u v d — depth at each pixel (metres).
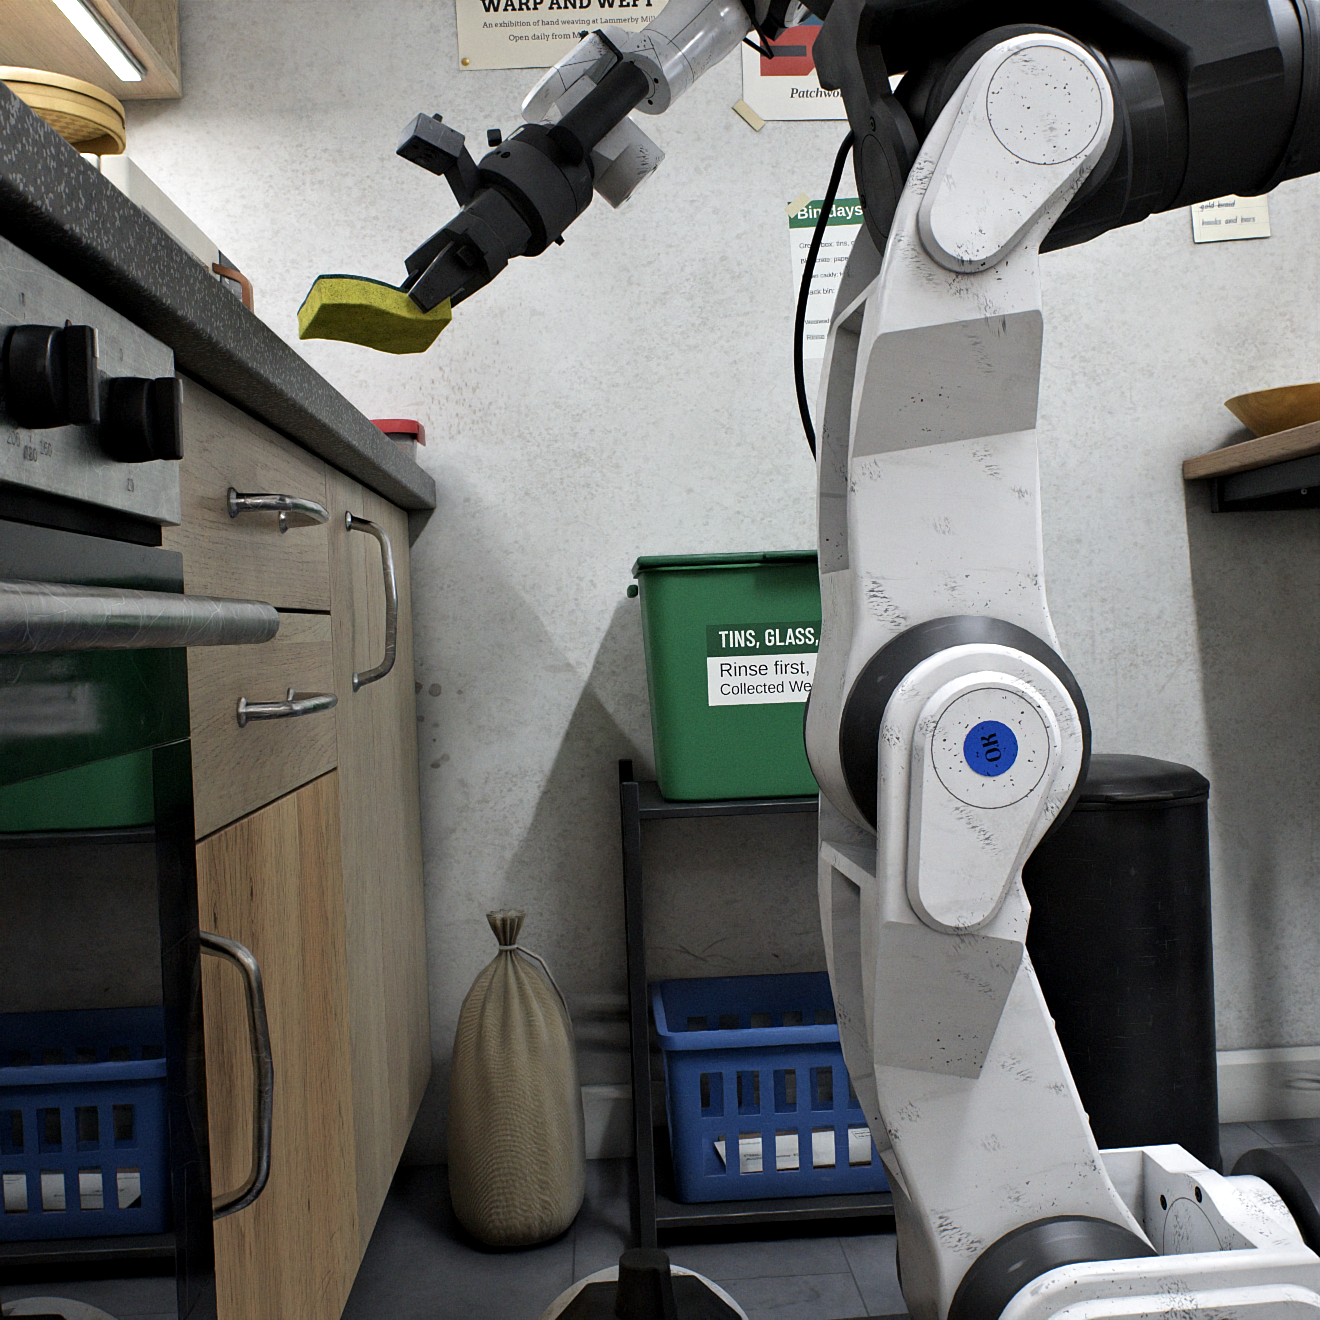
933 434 0.835
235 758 0.981
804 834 1.984
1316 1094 2.004
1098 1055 1.730
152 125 1.935
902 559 0.836
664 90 1.319
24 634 0.418
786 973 1.946
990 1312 0.822
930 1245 0.844
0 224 0.577
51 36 1.721
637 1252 1.066
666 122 1.965
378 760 1.608
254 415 1.088
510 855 1.967
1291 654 2.011
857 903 0.931
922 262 0.806
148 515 0.738
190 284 0.774
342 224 1.948
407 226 1.951
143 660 0.720
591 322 1.964
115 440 0.691
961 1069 0.840
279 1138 1.062
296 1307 1.094
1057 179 0.803
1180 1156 0.973
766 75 1.969
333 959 1.299
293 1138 1.108
